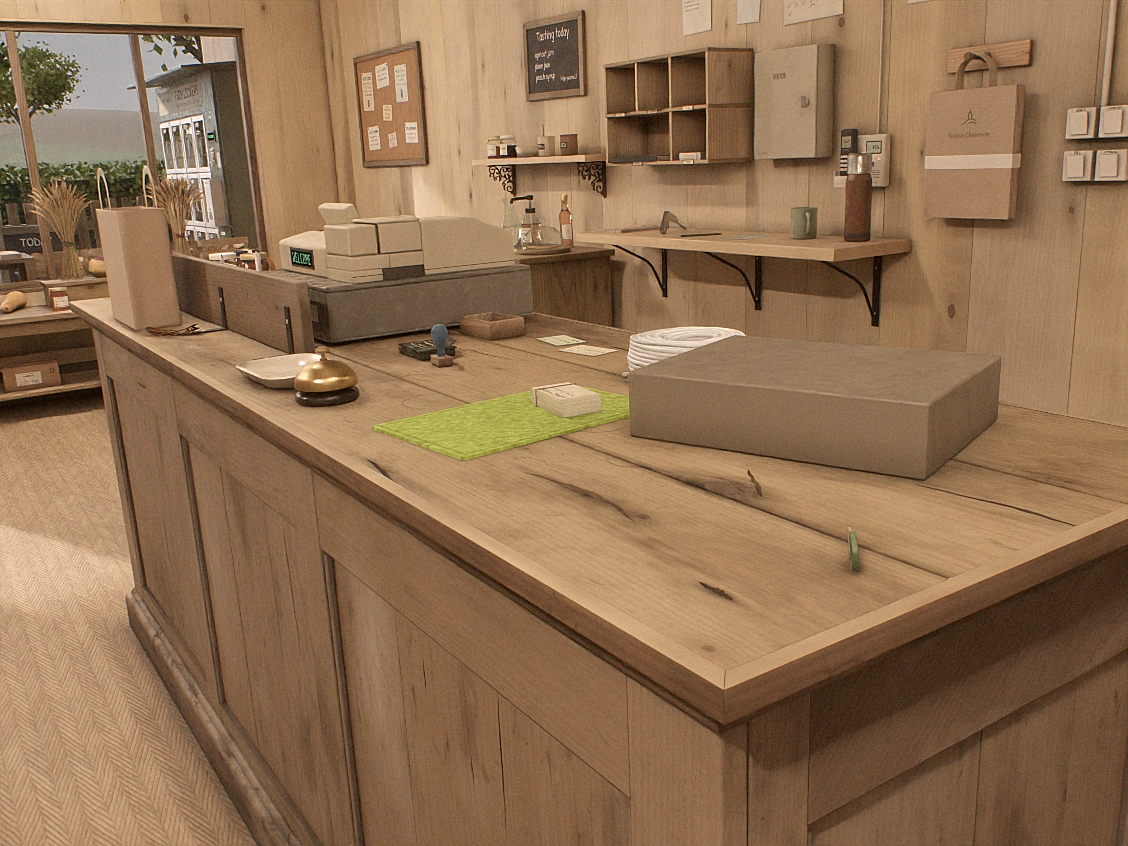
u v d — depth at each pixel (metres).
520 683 0.905
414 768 1.213
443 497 0.953
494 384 1.424
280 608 1.598
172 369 1.709
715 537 0.824
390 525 1.102
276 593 1.602
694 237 3.325
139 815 1.997
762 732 0.691
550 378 1.446
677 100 3.416
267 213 6.309
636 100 3.552
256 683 1.832
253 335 1.878
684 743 0.704
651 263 3.964
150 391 2.114
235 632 1.898
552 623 0.809
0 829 1.973
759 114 3.238
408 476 1.022
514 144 4.513
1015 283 2.689
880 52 2.898
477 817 1.077
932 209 2.776
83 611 2.950
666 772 0.730
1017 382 2.736
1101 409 2.554
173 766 2.157
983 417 1.076
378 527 1.134
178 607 2.367
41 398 5.770
